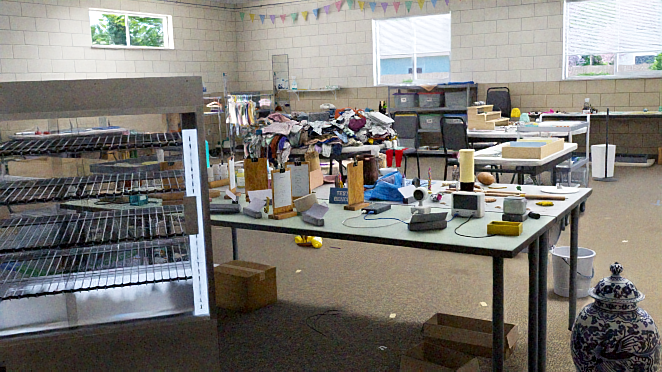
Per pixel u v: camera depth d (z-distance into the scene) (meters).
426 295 4.033
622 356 2.336
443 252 5.022
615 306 2.397
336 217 2.820
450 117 6.836
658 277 4.219
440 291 4.099
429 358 2.927
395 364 3.066
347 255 5.037
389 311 3.776
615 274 2.438
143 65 11.496
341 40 12.233
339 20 12.191
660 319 3.503
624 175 8.472
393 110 11.392
